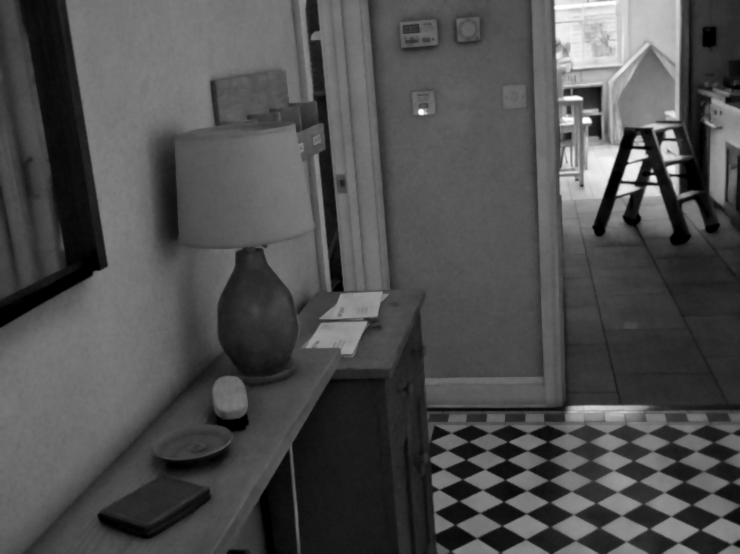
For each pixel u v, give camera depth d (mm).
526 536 2649
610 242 6178
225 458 1270
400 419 1966
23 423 1074
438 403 3625
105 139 1299
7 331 1048
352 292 2344
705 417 3341
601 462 3062
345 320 2107
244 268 1521
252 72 1979
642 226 6584
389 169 3424
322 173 4155
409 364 2125
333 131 3344
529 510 2792
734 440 3141
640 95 11449
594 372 3868
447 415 3550
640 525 2657
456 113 3324
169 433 1310
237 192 1407
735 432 3200
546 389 3524
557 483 2944
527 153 3317
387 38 3296
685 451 3090
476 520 2760
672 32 11208
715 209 6959
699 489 2832
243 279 1517
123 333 1335
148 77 1449
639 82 11410
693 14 7078
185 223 1458
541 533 2659
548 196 3326
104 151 1295
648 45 10870
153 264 1445
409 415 2100
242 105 1868
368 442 1839
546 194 3324
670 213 5969
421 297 2257
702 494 2801
